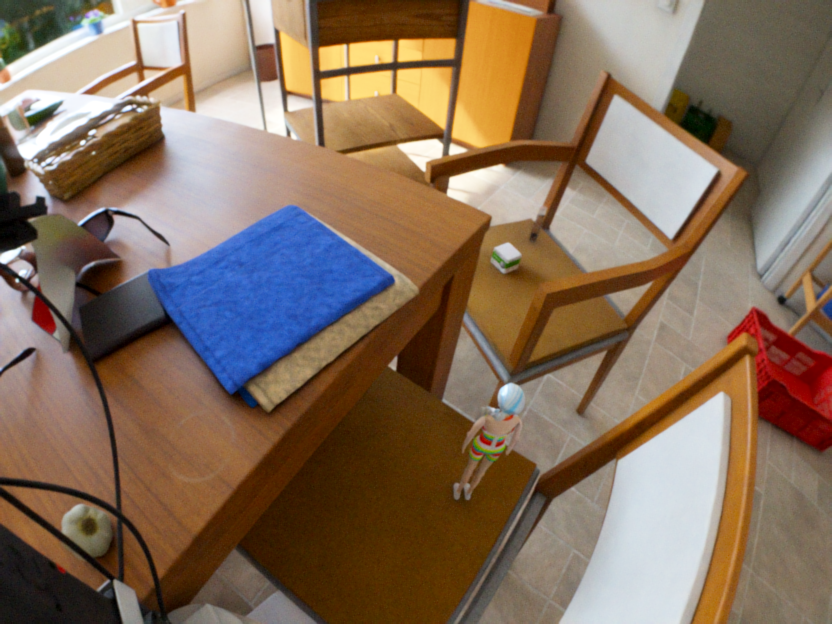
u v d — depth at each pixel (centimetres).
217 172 61.1
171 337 44.3
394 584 61.8
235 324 42.6
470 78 172.0
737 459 29.1
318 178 59.3
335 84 218.5
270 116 230.4
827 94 120.9
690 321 154.8
